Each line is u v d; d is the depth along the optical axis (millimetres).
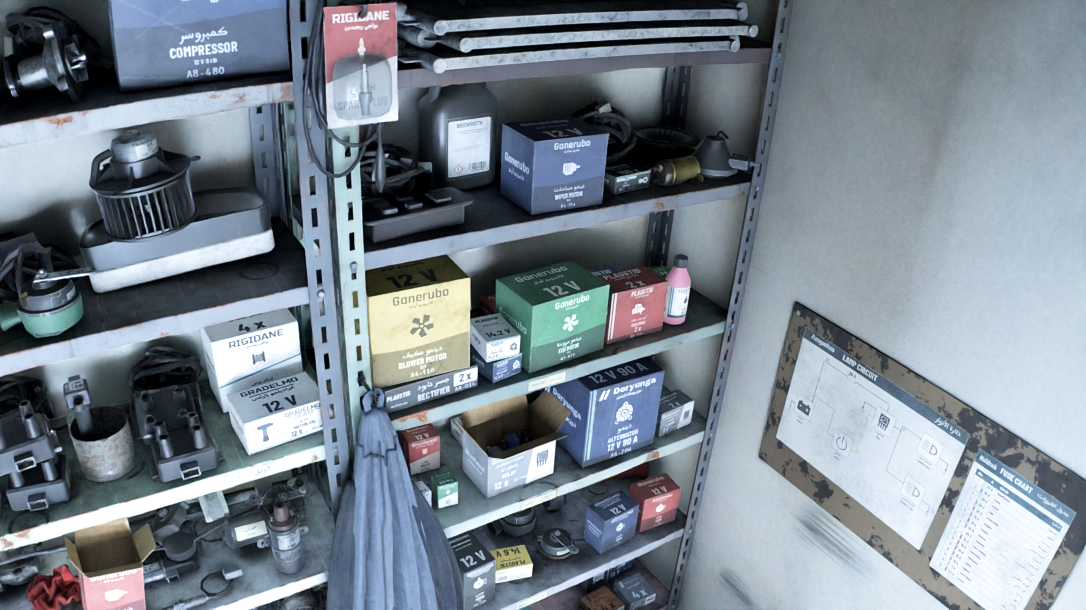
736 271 1738
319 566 1507
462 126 1421
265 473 1323
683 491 2189
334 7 969
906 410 1484
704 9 1319
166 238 1168
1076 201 1113
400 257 1280
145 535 1325
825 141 1522
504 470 1694
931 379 1428
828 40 1453
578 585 2310
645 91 1792
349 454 1440
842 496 1674
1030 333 1232
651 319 1715
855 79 1424
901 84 1342
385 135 1510
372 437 1315
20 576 1338
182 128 1298
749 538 1986
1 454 1095
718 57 1443
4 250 1138
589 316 1600
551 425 1749
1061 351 1187
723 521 2063
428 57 1125
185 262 1200
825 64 1474
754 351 1832
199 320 1141
